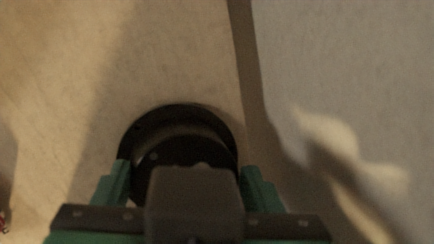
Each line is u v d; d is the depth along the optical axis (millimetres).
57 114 266
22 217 287
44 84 259
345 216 196
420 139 125
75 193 284
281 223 149
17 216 286
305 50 203
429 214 128
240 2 295
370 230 172
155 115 262
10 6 241
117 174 219
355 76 159
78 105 265
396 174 144
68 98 263
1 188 278
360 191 175
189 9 252
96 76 260
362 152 167
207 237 118
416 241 138
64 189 283
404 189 140
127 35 254
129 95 266
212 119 267
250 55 303
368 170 165
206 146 234
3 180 277
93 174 281
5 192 280
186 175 140
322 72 189
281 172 290
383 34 133
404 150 136
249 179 217
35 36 249
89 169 280
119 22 251
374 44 140
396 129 138
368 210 171
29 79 257
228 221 116
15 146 270
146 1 248
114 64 259
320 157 214
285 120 258
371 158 160
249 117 347
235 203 121
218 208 118
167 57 261
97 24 250
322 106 198
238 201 123
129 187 235
